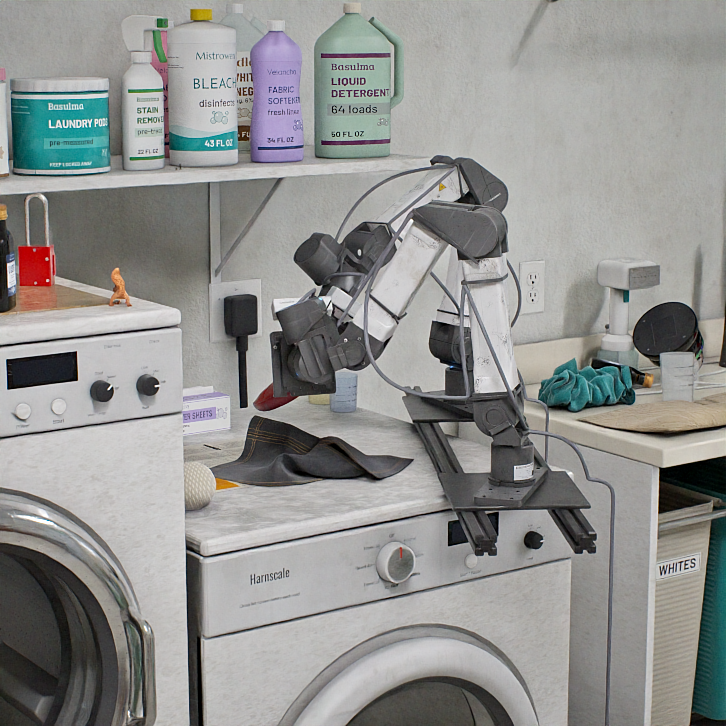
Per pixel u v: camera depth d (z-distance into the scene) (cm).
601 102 394.1
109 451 240.5
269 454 293.0
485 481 268.6
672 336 387.8
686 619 367.3
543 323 394.2
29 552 232.2
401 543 270.0
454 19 367.9
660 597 361.5
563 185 391.5
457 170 305.7
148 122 292.6
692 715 441.5
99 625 240.3
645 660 343.9
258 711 261.2
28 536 230.3
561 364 396.9
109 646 241.2
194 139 298.8
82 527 240.6
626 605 346.7
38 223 322.0
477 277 257.3
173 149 301.5
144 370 241.2
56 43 318.7
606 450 346.4
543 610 290.5
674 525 354.3
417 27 362.9
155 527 246.4
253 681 259.9
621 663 349.7
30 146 283.4
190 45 296.0
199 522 260.4
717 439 341.7
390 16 358.7
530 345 390.9
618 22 393.4
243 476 283.9
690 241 416.2
